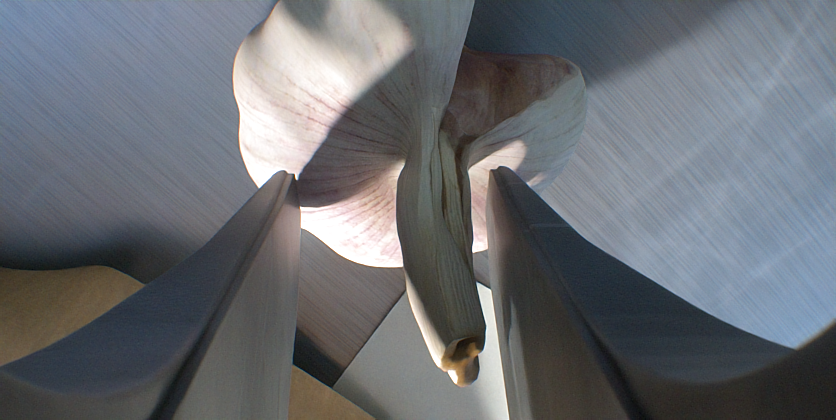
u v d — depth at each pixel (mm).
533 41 182
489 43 182
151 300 96
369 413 224
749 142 191
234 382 100
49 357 80
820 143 190
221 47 183
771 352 78
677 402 65
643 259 204
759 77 184
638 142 191
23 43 183
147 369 76
